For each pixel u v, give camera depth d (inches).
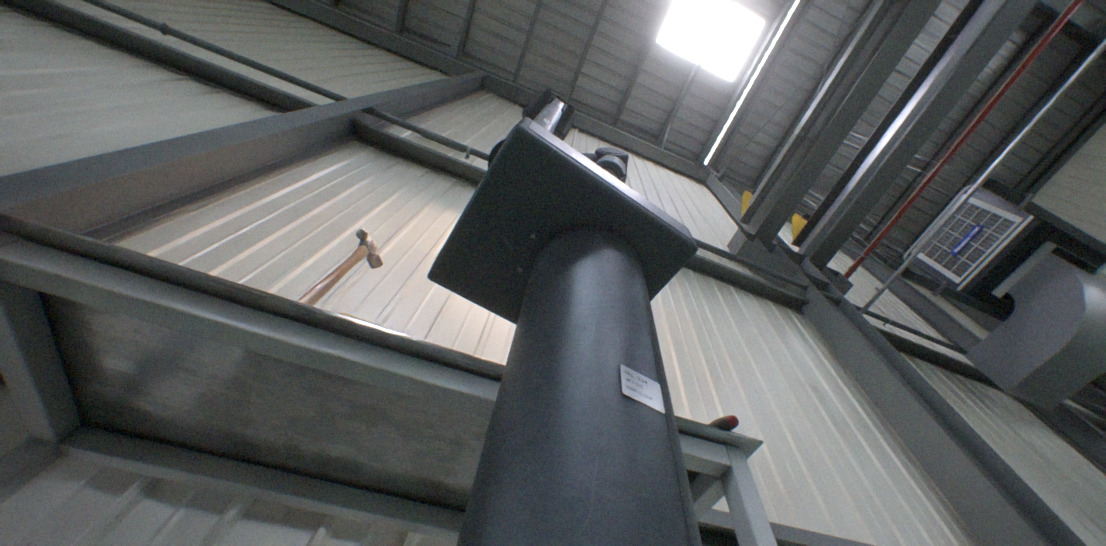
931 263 177.26
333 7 242.40
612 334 14.26
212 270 61.60
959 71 150.07
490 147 169.48
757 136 320.09
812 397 106.53
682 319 113.22
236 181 79.81
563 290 16.72
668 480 10.25
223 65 128.92
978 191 169.07
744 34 283.59
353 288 71.78
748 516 29.44
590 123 276.60
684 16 273.65
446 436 34.05
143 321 27.59
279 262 69.52
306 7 225.88
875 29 159.28
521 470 9.80
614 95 297.14
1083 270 152.40
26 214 48.71
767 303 151.48
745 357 109.88
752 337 121.99
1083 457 153.46
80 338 28.30
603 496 8.98
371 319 67.66
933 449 95.66
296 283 67.27
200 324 25.10
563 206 21.76
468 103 216.17
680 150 325.24
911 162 319.63
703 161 324.08
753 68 289.74
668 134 317.20
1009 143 298.39
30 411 29.04
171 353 29.10
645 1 267.01
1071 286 135.05
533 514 8.68
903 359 127.71
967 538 83.62
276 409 32.21
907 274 152.80
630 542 8.26
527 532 8.37
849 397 115.40
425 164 127.15
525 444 10.46
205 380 30.51
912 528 79.25
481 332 75.99
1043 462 133.13
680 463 11.50
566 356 13.06
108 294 23.87
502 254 23.18
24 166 63.48
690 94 303.58
